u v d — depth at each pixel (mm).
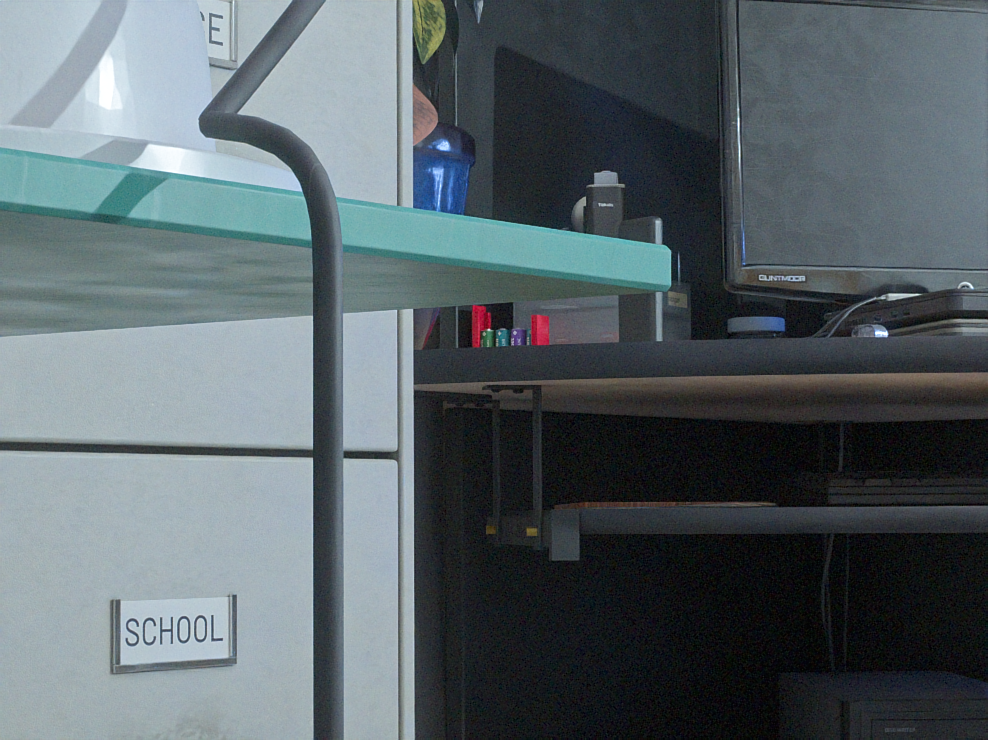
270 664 1322
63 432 1214
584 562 2479
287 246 546
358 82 1397
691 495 2633
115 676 1235
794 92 2385
